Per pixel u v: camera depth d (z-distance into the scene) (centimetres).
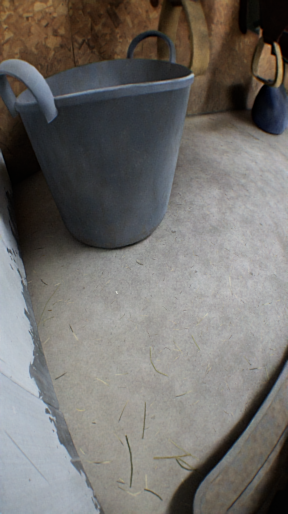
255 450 20.4
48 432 17.3
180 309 34.3
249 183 52.8
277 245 39.8
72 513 11.8
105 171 28.1
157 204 37.3
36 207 52.6
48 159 28.7
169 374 28.9
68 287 38.3
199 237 42.4
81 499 15.2
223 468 20.2
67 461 17.9
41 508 8.7
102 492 20.8
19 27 32.4
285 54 55.6
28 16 31.7
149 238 43.1
